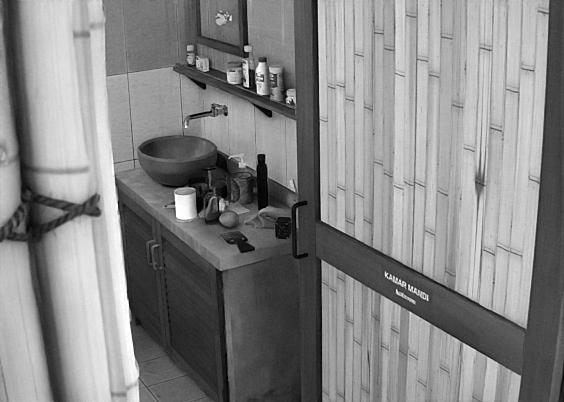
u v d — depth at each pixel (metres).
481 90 1.785
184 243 3.244
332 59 2.231
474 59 1.785
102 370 0.931
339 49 2.196
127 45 3.747
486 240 1.864
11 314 0.858
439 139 1.936
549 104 1.614
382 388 2.336
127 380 0.944
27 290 0.872
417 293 2.098
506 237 1.809
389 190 2.135
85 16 0.808
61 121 0.831
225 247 3.045
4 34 0.803
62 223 0.857
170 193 3.593
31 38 0.801
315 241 2.467
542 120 1.652
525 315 1.800
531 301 1.761
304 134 2.401
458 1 1.786
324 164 2.365
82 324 0.905
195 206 3.292
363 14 2.082
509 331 1.837
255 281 3.060
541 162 1.663
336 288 2.441
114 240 0.894
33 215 0.871
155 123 3.922
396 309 2.210
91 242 0.884
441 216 1.984
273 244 3.060
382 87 2.076
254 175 3.607
